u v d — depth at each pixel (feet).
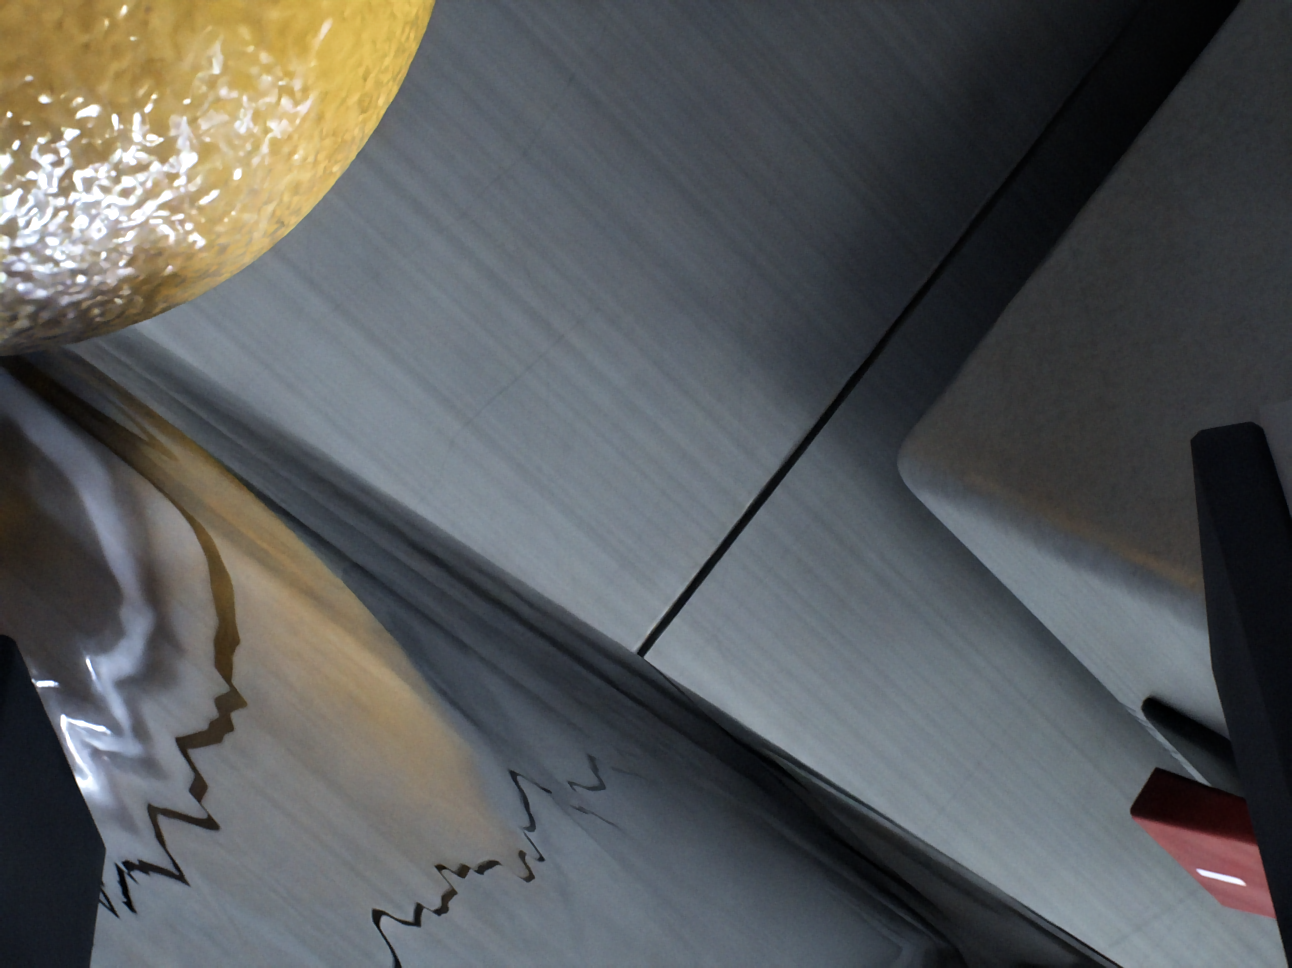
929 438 0.983
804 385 1.040
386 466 0.963
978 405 0.977
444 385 0.965
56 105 0.621
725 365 1.020
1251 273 0.930
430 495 0.974
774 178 1.009
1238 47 0.999
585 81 0.959
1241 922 1.242
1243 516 0.247
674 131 0.983
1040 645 1.134
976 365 0.990
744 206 1.005
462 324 0.962
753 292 1.018
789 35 0.995
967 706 1.123
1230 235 0.946
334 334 0.939
